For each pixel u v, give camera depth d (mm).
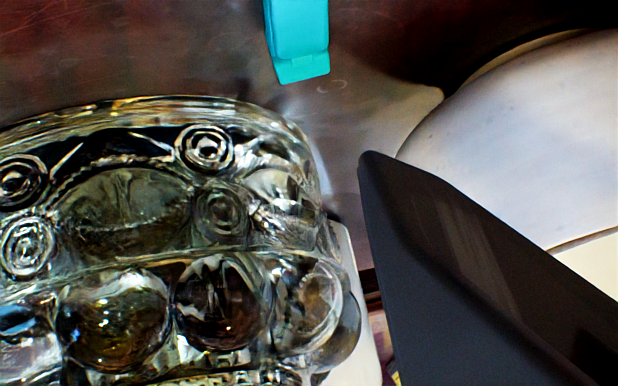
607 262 388
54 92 286
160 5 263
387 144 373
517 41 330
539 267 135
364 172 140
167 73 293
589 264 390
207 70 297
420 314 109
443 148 305
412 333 109
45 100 289
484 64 336
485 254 131
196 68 294
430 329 106
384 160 142
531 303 125
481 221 138
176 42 280
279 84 315
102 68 282
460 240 131
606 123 283
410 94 343
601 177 279
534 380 85
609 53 293
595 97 286
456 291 104
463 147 299
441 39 316
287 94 322
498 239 136
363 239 454
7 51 264
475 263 127
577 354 120
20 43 262
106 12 260
